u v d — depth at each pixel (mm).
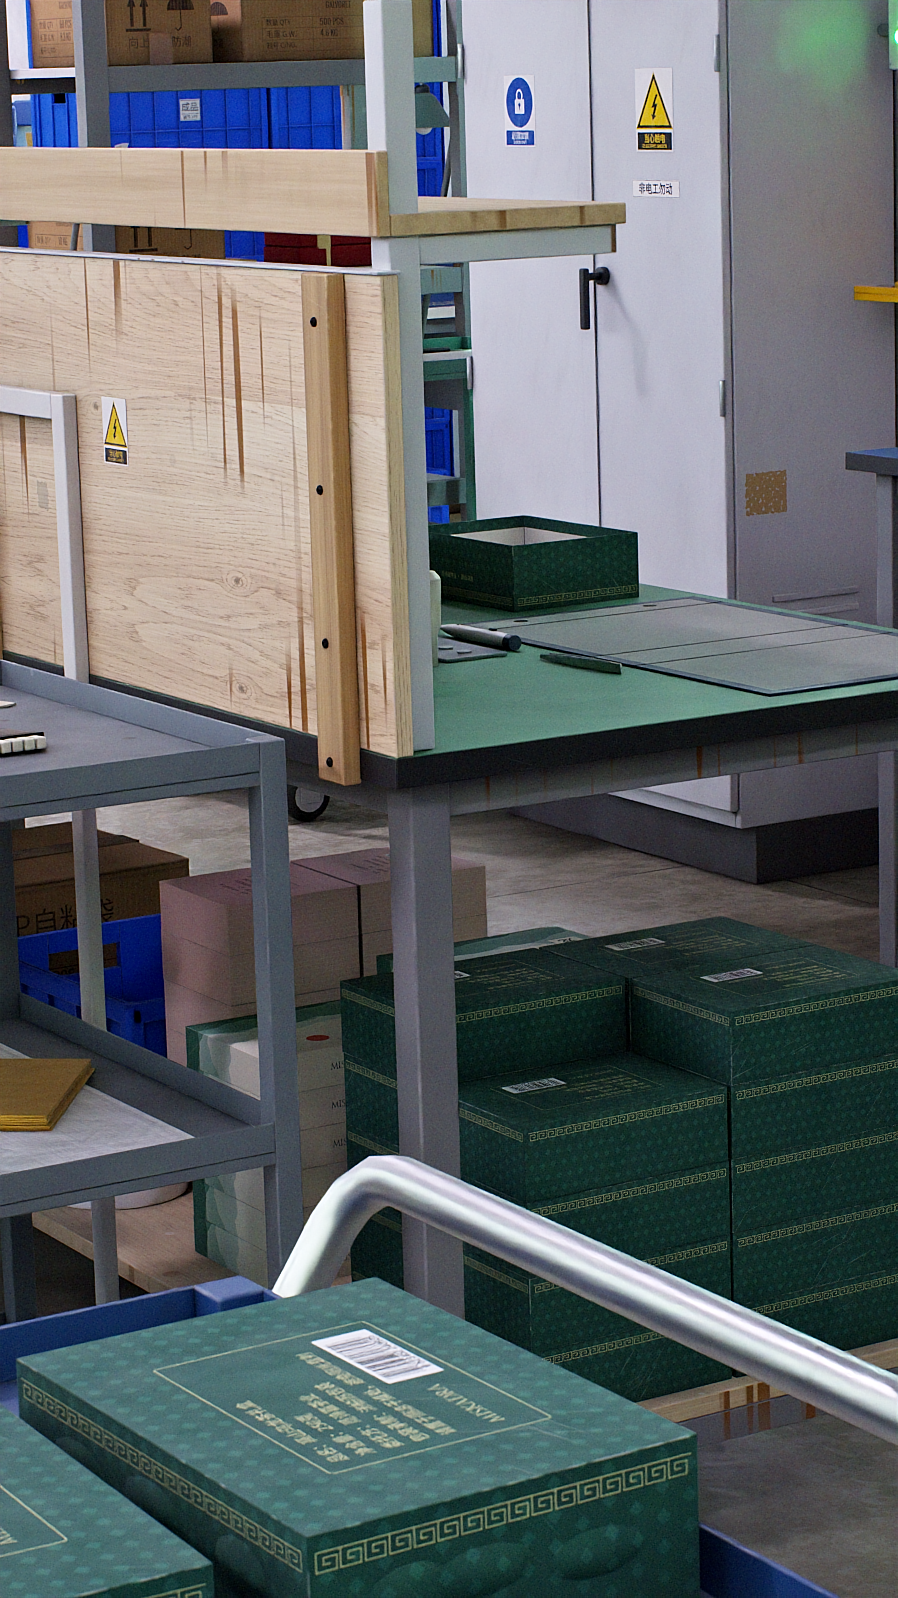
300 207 3176
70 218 3555
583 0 6432
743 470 6272
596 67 6431
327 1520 1264
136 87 7208
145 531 3490
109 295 3493
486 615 3939
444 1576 1282
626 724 3271
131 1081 3401
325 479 3149
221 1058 3821
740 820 6379
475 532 4174
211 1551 1312
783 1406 3513
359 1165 1664
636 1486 1323
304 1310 1478
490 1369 1405
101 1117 3281
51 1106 3260
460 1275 3291
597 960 3647
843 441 6371
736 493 6272
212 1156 3136
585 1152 3376
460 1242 3286
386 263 3090
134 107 11141
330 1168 3805
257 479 3290
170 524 3444
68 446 3582
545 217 3152
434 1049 3242
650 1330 3445
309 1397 1382
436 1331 1449
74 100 11143
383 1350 1430
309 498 3177
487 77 6730
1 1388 1607
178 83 7253
